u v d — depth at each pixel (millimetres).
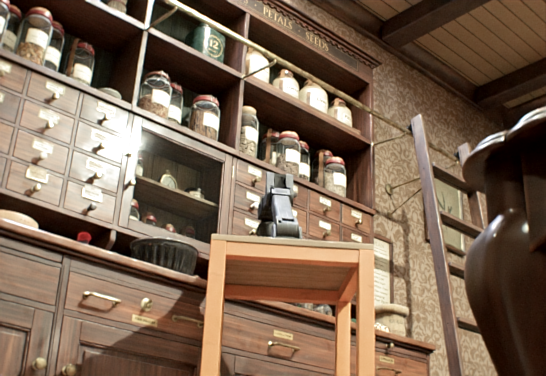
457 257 4172
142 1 2806
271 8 3246
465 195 4426
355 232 3218
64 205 2275
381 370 2626
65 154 2329
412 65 4419
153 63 2903
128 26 2680
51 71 2362
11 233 1797
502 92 4621
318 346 2443
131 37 2744
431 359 3739
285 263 1930
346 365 2041
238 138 2876
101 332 1908
